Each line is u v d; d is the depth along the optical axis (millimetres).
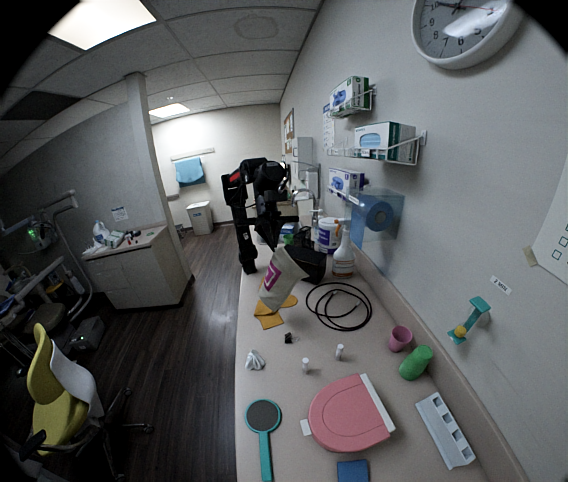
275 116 2891
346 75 595
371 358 499
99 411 607
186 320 1721
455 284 360
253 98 2333
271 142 3171
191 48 782
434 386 393
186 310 1839
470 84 187
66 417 395
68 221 1306
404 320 548
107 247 1348
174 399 1049
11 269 1060
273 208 460
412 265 516
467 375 311
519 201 186
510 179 192
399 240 564
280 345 555
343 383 360
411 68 297
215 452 791
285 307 689
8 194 759
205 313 1812
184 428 887
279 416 369
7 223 898
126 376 1122
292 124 1860
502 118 164
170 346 1444
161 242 1568
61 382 414
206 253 2899
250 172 458
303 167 1415
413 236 494
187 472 655
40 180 929
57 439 292
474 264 303
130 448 676
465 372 318
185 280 2040
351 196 546
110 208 1424
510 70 107
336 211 1090
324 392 346
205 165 3156
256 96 2253
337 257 769
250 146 3141
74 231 1393
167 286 1634
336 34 527
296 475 260
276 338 577
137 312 1772
